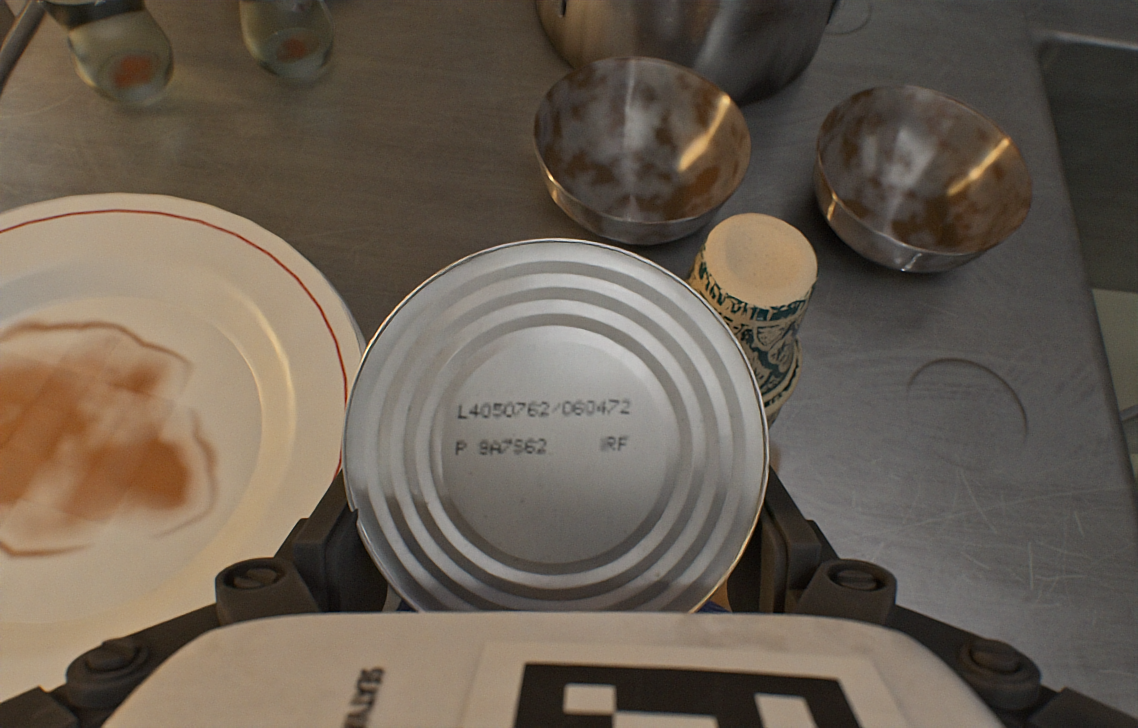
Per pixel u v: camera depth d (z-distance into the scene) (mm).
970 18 596
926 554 409
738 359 154
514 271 155
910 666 102
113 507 369
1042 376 461
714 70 502
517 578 157
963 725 91
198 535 367
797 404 442
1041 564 410
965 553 410
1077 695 121
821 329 465
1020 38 590
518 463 156
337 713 89
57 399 390
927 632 132
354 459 157
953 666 123
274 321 405
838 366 455
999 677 120
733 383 154
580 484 156
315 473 369
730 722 87
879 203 509
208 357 408
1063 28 598
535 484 156
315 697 92
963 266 493
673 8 467
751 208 502
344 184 489
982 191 495
